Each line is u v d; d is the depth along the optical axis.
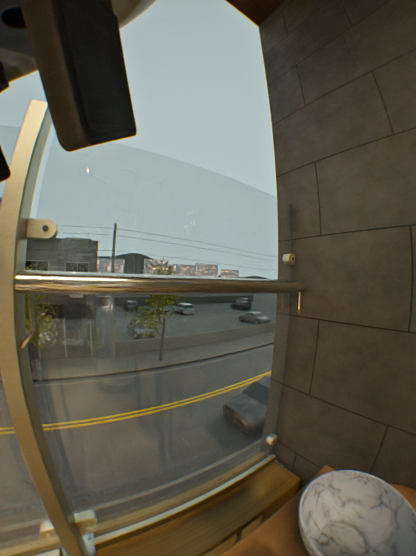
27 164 0.266
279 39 0.719
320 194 0.665
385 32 0.341
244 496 0.572
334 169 0.608
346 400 0.552
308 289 0.715
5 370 0.254
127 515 0.456
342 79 0.514
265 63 0.825
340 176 0.593
